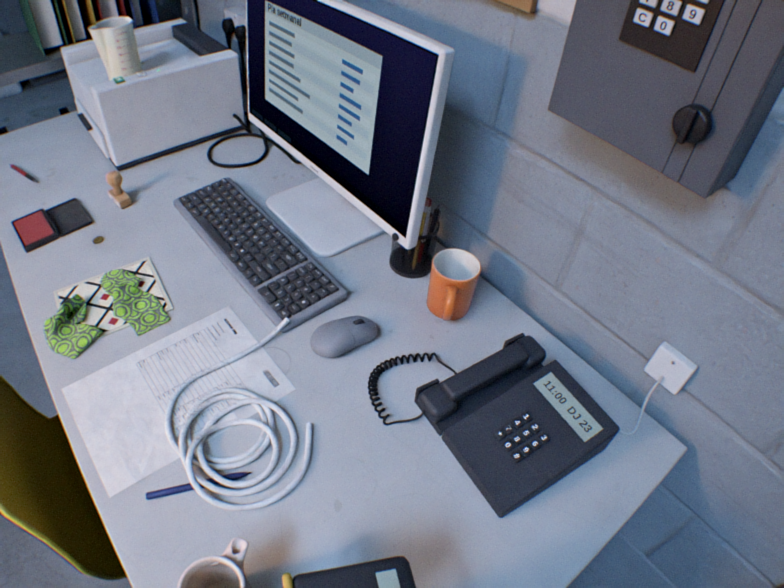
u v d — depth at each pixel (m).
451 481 0.690
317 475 0.686
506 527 0.648
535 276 0.896
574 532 0.645
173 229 1.020
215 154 1.220
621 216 0.705
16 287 0.887
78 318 0.833
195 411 0.726
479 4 0.735
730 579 0.786
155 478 0.665
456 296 0.844
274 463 0.685
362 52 0.743
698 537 0.813
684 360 0.699
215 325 0.854
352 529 0.637
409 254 0.993
